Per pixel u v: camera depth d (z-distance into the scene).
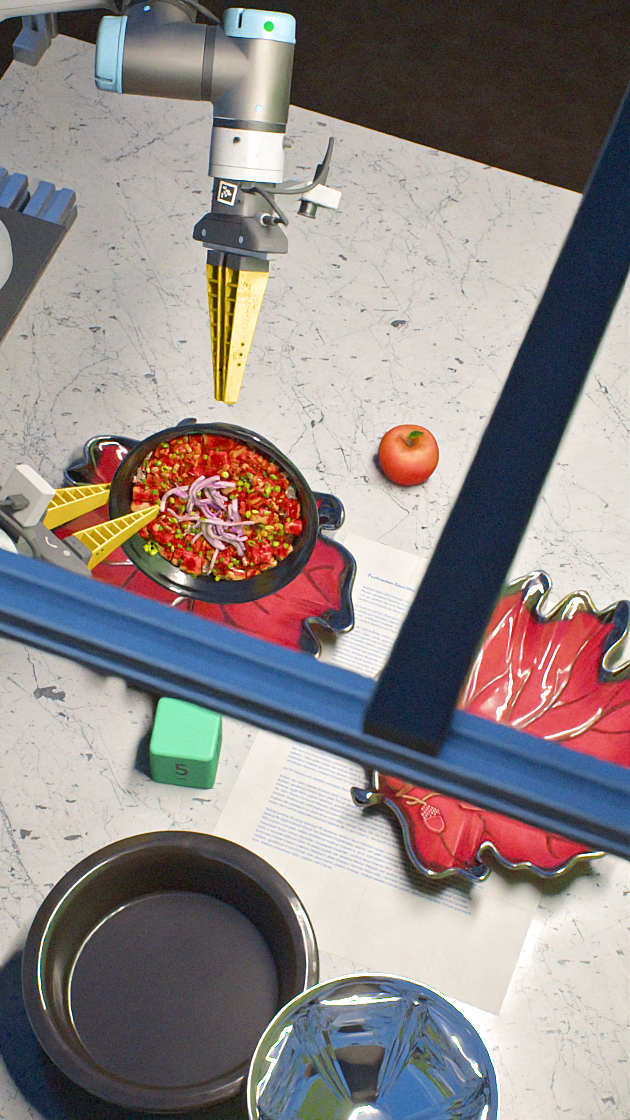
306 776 2.002
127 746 2.013
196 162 2.404
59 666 2.056
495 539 0.979
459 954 1.914
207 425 1.821
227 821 1.975
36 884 1.936
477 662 2.054
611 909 1.942
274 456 1.832
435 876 1.902
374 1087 1.793
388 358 2.266
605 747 2.009
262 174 1.806
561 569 2.134
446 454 2.203
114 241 2.338
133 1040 1.841
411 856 1.912
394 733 0.928
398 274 2.328
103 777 1.995
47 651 0.988
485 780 0.933
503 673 2.055
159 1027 1.848
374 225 2.364
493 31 3.731
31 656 2.060
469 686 2.047
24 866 1.945
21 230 2.282
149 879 1.895
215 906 1.908
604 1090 1.853
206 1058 1.835
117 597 0.974
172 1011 1.856
